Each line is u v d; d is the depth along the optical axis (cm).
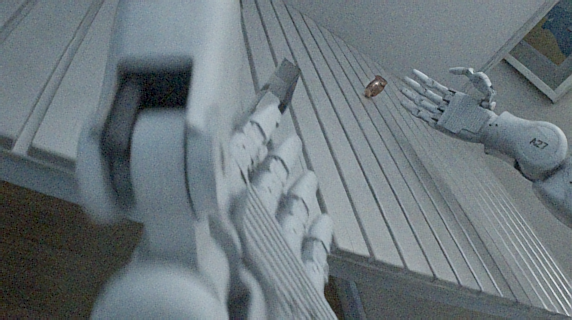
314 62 75.0
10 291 87.9
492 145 61.1
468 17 109.7
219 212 5.1
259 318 6.5
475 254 55.9
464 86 125.4
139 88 5.3
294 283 8.6
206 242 6.0
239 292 7.0
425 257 46.2
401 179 58.7
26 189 109.5
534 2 109.3
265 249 7.9
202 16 5.6
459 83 125.1
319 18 103.5
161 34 5.4
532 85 123.2
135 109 5.0
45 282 94.9
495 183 100.3
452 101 68.6
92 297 100.0
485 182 93.7
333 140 53.3
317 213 38.1
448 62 119.1
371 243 40.3
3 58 27.1
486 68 120.4
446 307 121.3
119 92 5.3
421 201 57.4
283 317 6.8
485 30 113.4
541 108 118.0
